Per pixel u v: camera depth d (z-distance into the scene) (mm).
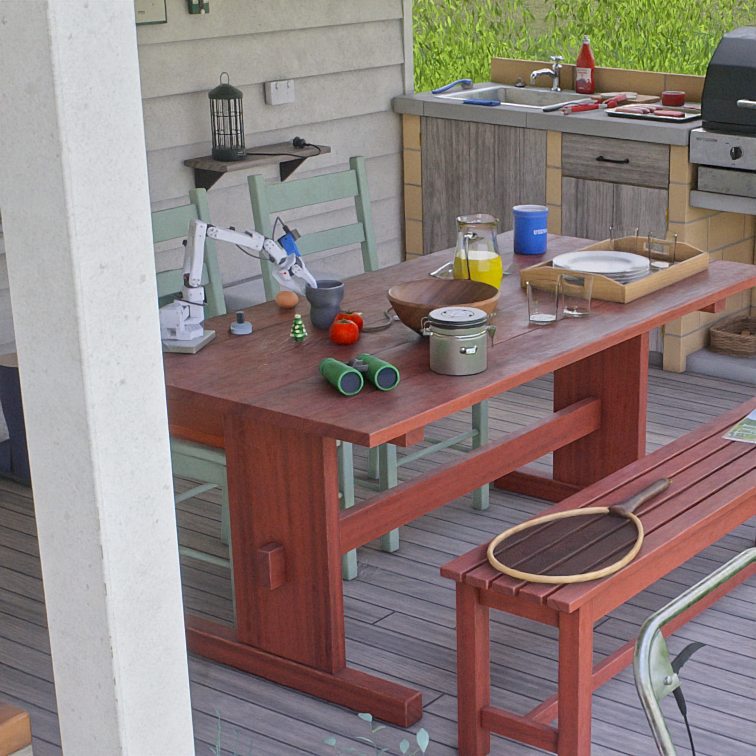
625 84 6481
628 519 3461
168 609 1664
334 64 6050
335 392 3326
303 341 3675
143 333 1558
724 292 4217
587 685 3216
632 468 3778
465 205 6343
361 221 4674
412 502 3940
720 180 5699
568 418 4474
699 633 3995
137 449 1582
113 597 1595
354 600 4139
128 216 1512
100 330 1512
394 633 3966
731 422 4107
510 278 4268
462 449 4710
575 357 3660
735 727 3561
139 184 1515
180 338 3605
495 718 3353
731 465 3809
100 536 1570
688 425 5483
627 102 6236
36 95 1432
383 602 4130
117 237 1506
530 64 6693
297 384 3373
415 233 6520
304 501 3495
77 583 1609
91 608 1608
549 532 3407
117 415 1551
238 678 3734
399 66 6387
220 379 3396
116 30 1456
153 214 4013
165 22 5303
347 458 4137
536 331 3788
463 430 5394
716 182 5709
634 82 6457
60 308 1499
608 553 3309
